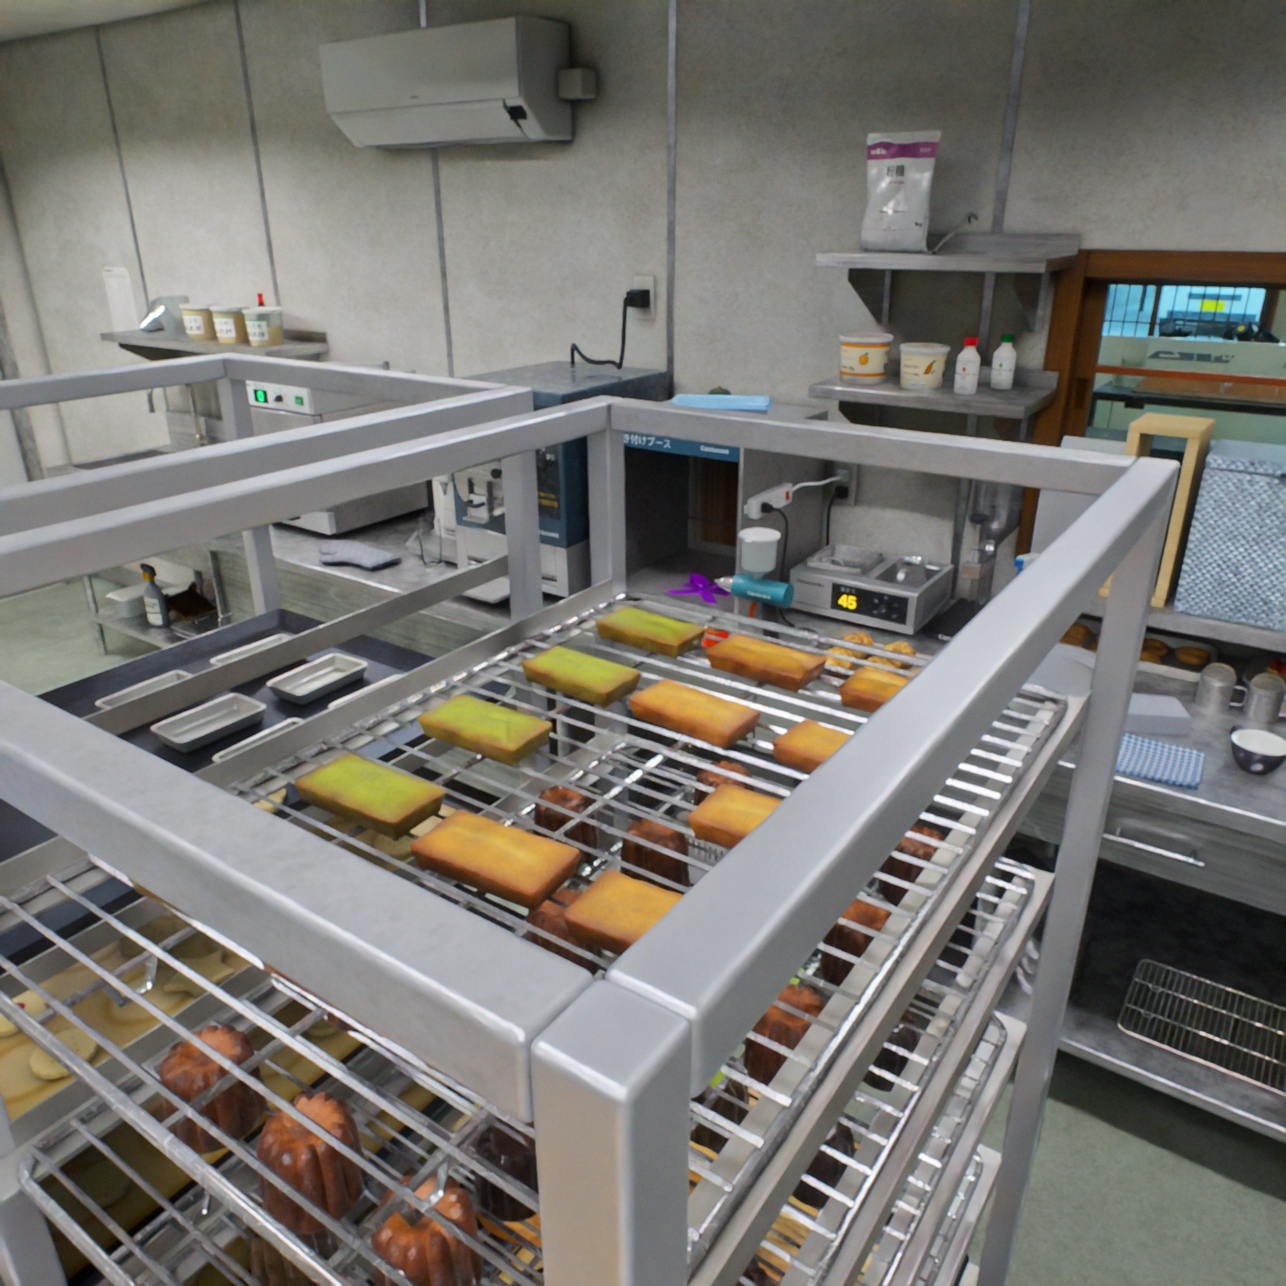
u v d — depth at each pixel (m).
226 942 0.483
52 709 0.332
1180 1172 2.053
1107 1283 1.841
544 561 2.785
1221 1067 2.049
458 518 2.926
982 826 0.574
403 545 3.323
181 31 3.698
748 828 0.539
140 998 0.448
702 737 0.657
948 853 0.561
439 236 3.313
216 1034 0.570
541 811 0.788
